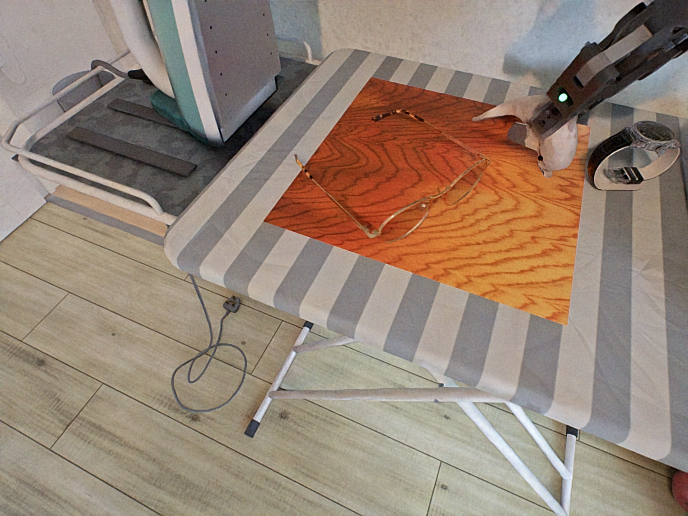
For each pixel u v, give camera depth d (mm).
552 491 987
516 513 959
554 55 485
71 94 1670
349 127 420
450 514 958
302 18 580
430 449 1044
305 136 412
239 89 382
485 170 380
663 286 302
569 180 371
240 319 1272
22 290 1338
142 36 400
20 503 973
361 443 1053
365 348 1212
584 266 314
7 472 1013
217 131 388
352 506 968
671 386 257
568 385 257
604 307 292
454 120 428
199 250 324
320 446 1049
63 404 1114
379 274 309
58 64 1627
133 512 962
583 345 274
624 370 263
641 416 246
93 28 1711
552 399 253
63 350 1210
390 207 351
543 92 461
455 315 288
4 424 1083
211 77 341
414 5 506
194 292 1332
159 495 983
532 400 255
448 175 376
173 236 332
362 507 967
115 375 1163
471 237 331
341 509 965
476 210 349
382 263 316
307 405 1112
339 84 471
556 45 476
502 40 496
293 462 1026
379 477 1005
